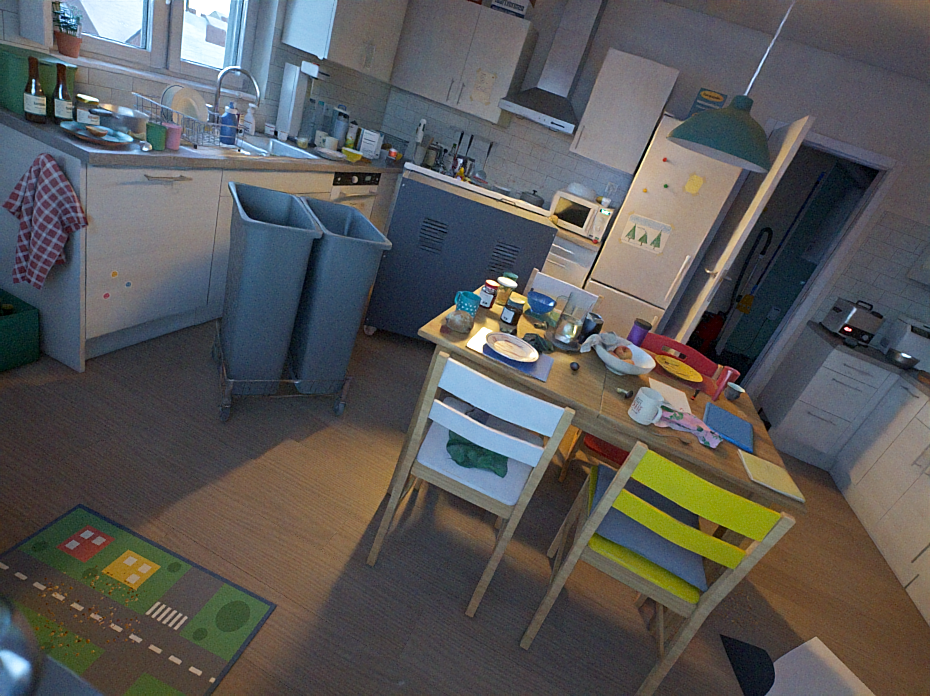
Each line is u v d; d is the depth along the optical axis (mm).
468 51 3655
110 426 1776
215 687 1178
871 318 3321
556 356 1801
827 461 3560
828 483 3407
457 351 1595
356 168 3137
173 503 1585
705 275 3490
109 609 1250
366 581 1567
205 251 2304
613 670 1578
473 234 2779
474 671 1426
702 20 3425
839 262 3591
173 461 1732
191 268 2269
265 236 1690
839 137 3383
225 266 2470
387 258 2803
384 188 3690
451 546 1808
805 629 2040
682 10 3443
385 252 2786
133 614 1258
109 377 1996
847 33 2895
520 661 1500
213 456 1811
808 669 1846
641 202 3286
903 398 3080
